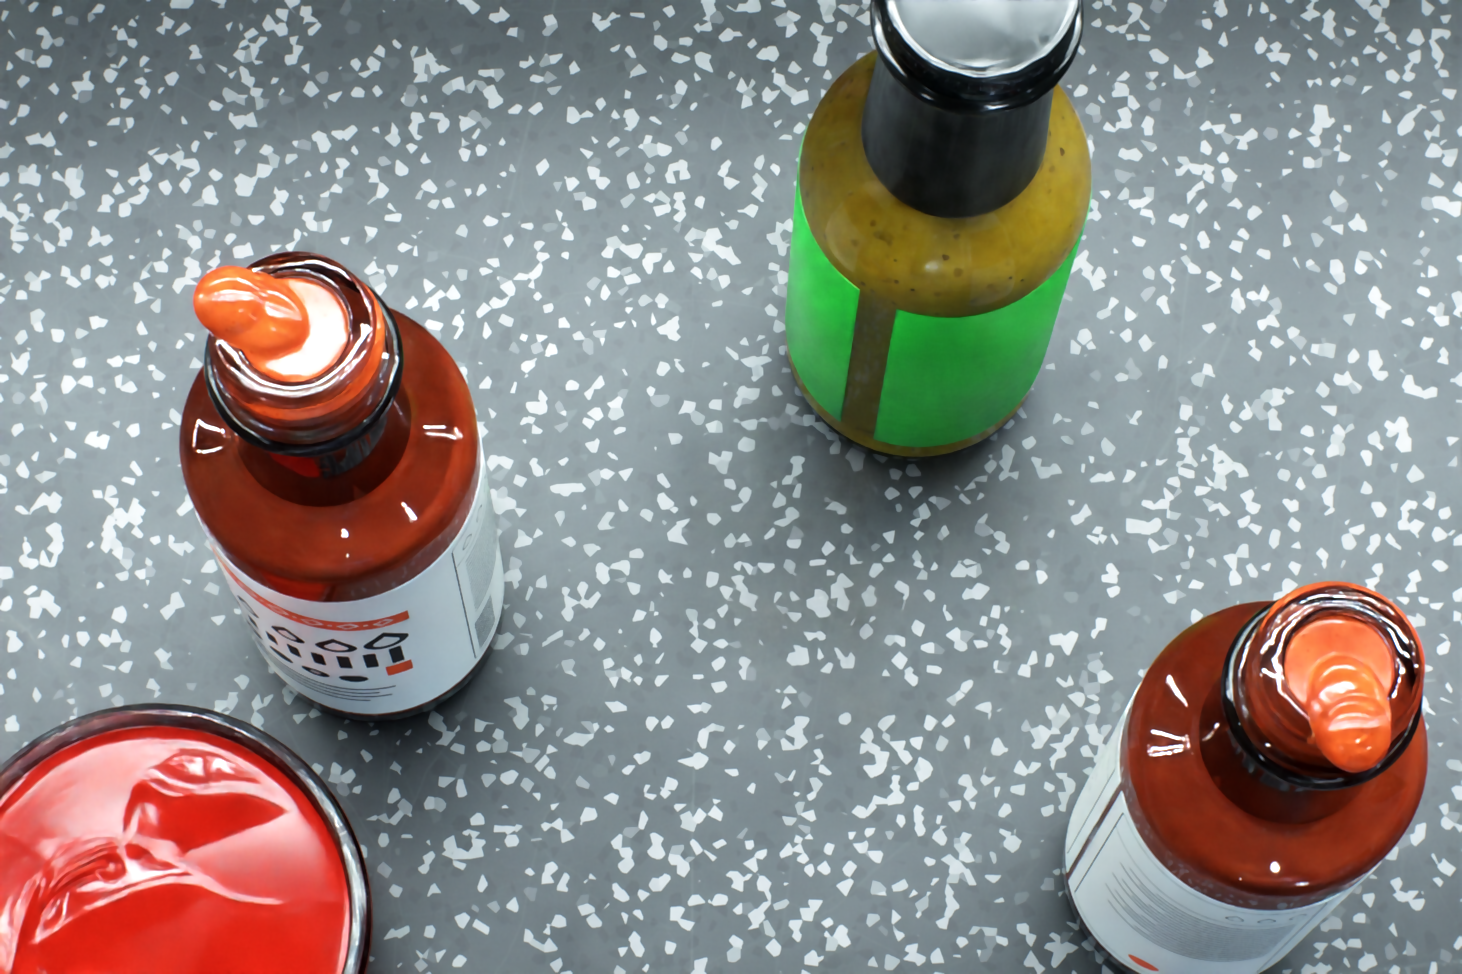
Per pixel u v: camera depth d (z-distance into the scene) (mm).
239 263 743
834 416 718
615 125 751
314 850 683
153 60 753
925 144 598
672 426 736
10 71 752
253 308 560
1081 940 713
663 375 738
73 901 679
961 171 604
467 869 715
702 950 712
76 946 678
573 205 746
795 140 750
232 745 687
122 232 744
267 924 680
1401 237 747
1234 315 743
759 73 754
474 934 712
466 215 746
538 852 716
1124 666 726
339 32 754
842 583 729
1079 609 728
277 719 721
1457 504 734
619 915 713
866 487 734
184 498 731
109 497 731
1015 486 734
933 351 660
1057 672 725
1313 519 733
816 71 754
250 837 683
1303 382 740
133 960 678
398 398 594
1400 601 730
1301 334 742
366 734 721
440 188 747
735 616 727
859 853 717
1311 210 748
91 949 678
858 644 726
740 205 747
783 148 750
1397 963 713
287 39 754
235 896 681
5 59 752
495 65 753
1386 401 739
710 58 754
